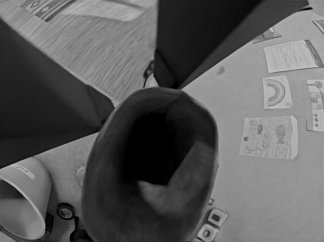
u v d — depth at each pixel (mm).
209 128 58
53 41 828
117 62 1237
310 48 240
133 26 1317
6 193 102
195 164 71
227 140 601
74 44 964
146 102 75
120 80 1263
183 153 95
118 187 92
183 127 97
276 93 448
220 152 599
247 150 478
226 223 356
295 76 356
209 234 351
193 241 363
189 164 80
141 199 91
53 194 238
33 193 120
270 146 389
